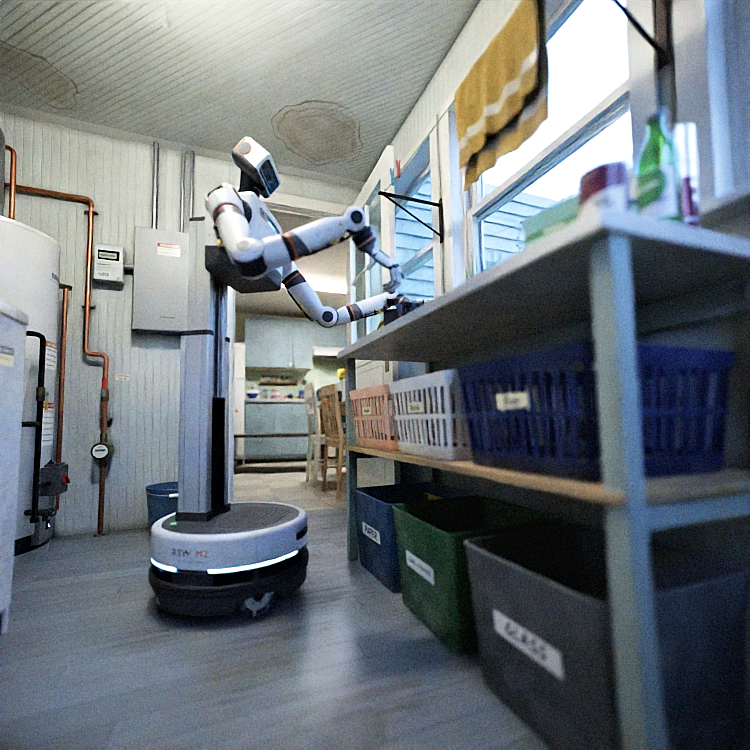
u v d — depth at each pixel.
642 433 0.668
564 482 0.656
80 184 2.254
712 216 0.802
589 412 0.632
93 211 2.235
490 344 1.462
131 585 1.454
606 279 0.587
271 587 1.210
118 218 2.309
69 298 2.194
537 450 0.733
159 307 2.249
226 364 1.511
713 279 0.792
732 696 0.710
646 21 0.974
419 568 1.146
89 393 2.194
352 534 1.680
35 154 2.190
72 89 2.005
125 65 1.872
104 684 0.913
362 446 1.613
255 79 1.948
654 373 0.676
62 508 2.113
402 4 1.614
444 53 1.827
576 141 1.282
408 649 1.025
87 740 0.758
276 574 1.224
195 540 1.151
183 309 2.293
